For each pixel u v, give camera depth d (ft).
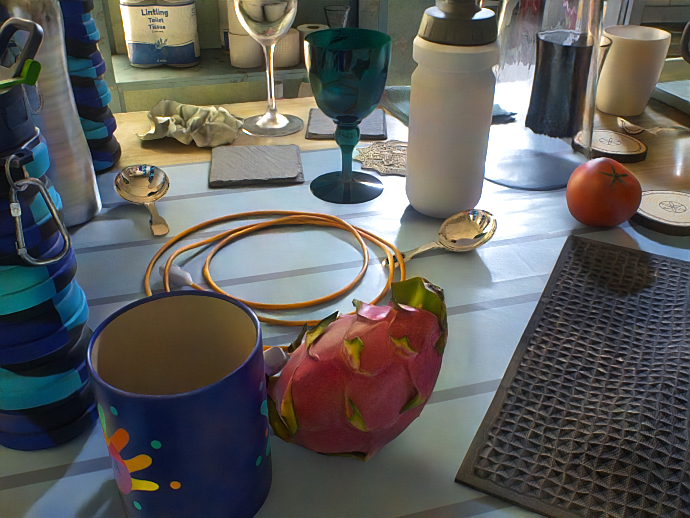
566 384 1.416
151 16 6.564
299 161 2.404
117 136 2.649
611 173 1.936
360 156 2.470
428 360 1.099
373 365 1.084
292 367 1.185
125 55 7.228
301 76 6.856
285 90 8.042
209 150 2.530
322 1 7.628
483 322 1.615
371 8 7.819
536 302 1.687
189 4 6.579
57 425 1.245
